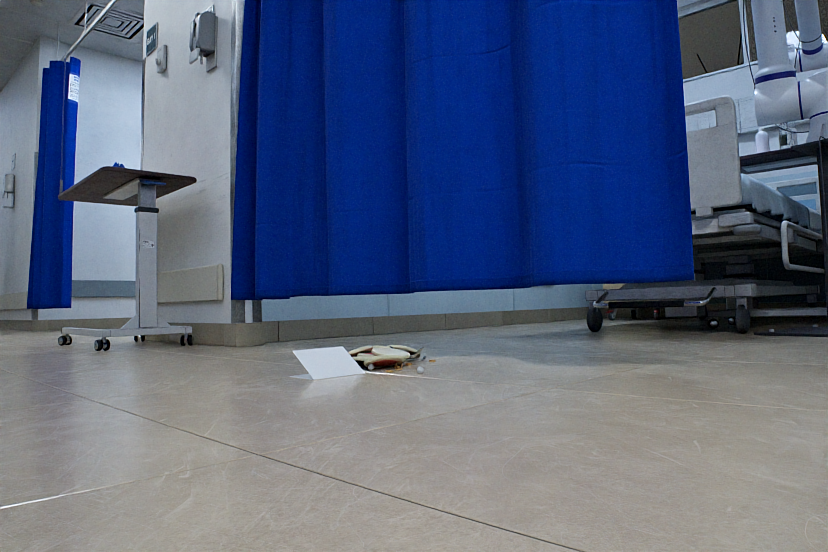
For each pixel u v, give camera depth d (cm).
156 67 316.7
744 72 423.3
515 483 52.1
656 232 135.8
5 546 38.7
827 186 224.1
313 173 225.0
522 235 160.9
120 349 245.4
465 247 168.9
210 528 42.6
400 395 105.2
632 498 46.9
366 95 202.3
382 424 79.8
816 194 377.3
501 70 168.8
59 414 90.8
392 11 203.0
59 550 38.3
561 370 135.8
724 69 431.6
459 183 170.1
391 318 333.6
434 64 173.2
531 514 44.2
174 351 228.0
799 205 295.0
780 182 392.7
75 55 539.1
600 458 59.3
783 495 45.6
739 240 265.3
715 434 67.4
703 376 117.1
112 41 536.4
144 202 251.1
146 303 248.9
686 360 147.8
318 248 218.5
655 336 243.5
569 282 136.9
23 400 105.5
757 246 368.3
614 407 87.2
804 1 237.1
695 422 74.4
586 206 137.6
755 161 283.0
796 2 240.3
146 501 48.8
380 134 202.1
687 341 210.5
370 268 198.5
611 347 195.5
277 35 228.8
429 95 173.5
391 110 202.1
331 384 122.2
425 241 173.4
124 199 297.6
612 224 138.5
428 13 174.4
